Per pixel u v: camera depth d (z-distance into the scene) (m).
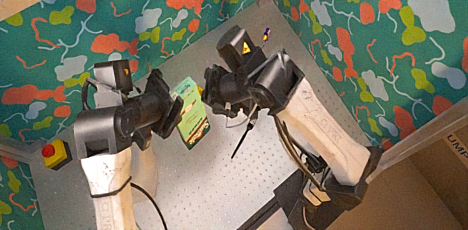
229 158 0.990
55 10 0.706
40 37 0.729
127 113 0.446
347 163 0.452
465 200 1.581
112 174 0.412
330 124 0.452
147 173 0.957
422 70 0.654
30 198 0.904
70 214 0.918
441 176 1.663
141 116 0.514
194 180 0.961
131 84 0.495
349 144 0.458
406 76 0.709
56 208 0.924
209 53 1.140
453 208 1.701
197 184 0.957
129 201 0.454
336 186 0.507
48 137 0.997
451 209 1.722
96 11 0.779
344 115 1.051
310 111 0.444
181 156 0.990
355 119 1.039
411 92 0.717
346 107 1.061
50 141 1.004
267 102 0.450
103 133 0.405
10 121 0.850
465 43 0.532
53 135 1.006
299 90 0.444
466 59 0.545
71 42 0.795
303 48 1.152
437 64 0.609
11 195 0.835
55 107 0.922
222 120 1.039
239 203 0.937
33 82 0.807
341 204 0.535
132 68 1.029
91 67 0.903
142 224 0.909
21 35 0.696
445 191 1.693
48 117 0.933
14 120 0.856
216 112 0.646
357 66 0.882
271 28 1.185
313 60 1.133
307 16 1.027
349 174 0.452
